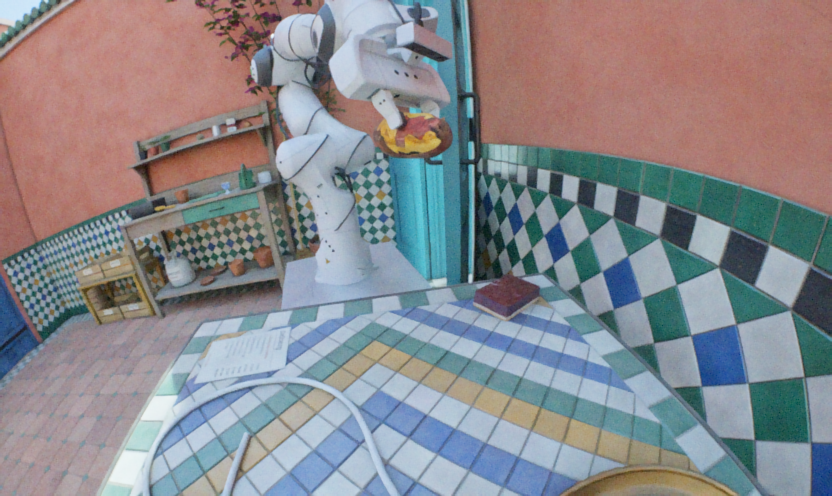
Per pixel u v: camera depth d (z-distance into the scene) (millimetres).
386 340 424
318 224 715
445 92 391
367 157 685
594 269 480
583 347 373
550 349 378
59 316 1986
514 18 512
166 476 222
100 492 181
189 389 340
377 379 356
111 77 1323
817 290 124
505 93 666
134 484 204
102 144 1566
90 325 1961
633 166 343
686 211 274
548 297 495
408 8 290
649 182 323
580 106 423
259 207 1814
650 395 282
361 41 263
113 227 1931
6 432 746
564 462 235
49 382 1221
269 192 1984
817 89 81
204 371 371
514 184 729
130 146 1668
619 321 431
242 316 509
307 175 609
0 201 1161
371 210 2399
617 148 371
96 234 1901
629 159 347
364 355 399
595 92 376
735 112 174
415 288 722
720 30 146
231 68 1623
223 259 2344
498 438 269
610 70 328
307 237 2408
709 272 254
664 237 317
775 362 171
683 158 262
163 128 1694
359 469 249
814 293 128
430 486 231
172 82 1537
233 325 482
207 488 218
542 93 517
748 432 195
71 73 1140
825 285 116
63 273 1941
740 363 215
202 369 375
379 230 2496
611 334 392
